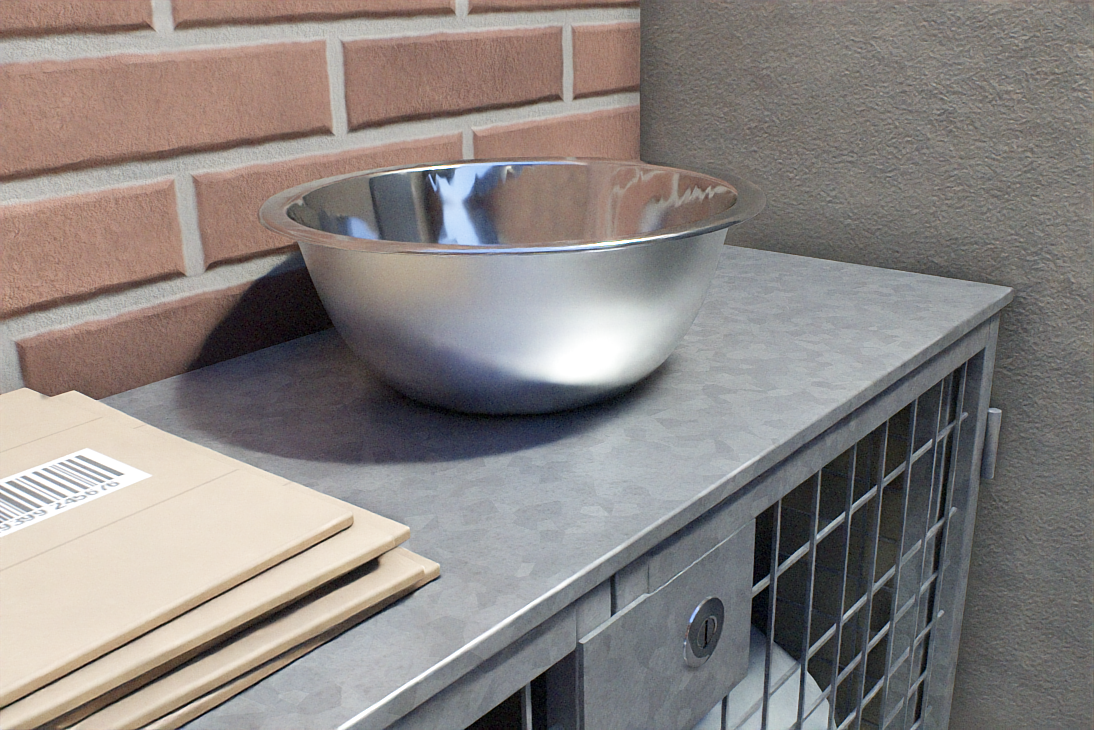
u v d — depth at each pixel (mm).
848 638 1044
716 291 856
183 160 674
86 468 473
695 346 726
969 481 878
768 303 820
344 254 555
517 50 889
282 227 562
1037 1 783
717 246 600
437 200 760
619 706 495
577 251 507
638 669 502
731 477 534
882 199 903
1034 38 792
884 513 982
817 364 685
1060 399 851
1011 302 856
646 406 624
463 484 530
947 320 768
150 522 423
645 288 557
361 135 781
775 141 953
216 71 680
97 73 620
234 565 389
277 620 392
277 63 714
